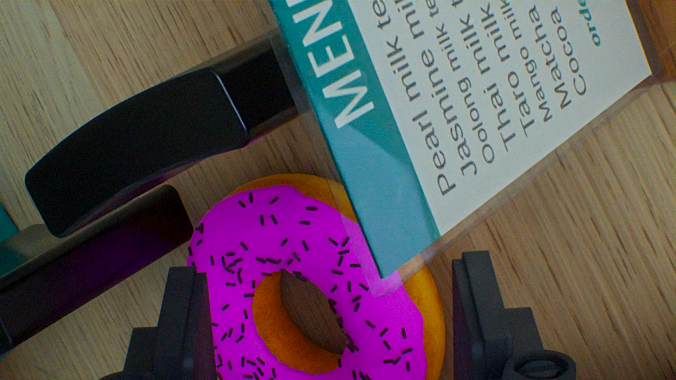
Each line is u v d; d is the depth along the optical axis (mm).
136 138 388
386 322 472
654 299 447
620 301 455
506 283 479
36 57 575
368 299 471
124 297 599
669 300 444
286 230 481
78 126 576
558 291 468
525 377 233
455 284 271
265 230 486
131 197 439
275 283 521
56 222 422
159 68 536
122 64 547
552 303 471
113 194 402
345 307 478
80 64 561
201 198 549
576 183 448
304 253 479
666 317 447
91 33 551
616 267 451
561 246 460
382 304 471
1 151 612
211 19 512
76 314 624
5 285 463
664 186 429
